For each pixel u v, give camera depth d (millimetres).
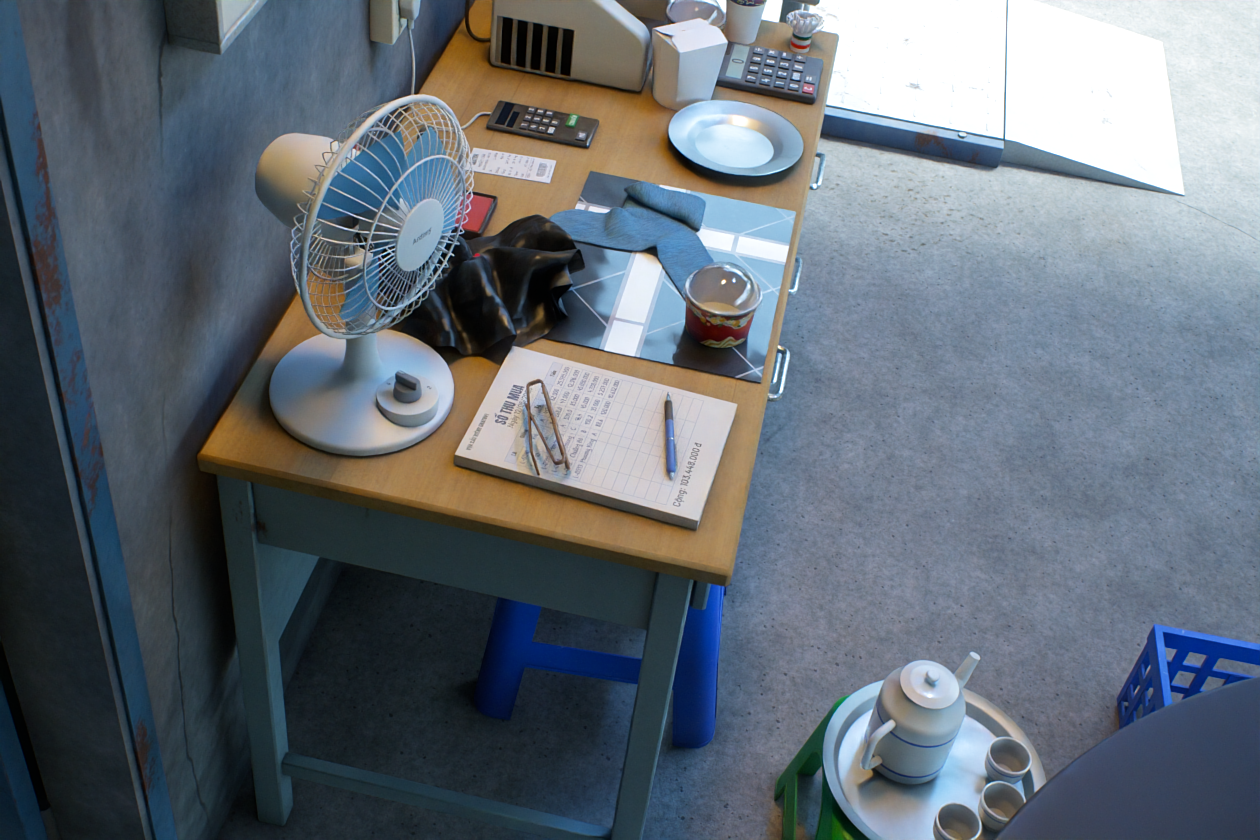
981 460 2857
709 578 1590
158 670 1742
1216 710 1009
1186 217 3561
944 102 3724
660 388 1760
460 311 1795
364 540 1694
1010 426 2938
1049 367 3087
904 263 3306
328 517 1681
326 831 2138
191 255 1578
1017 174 3626
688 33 2203
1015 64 3907
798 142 2184
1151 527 2768
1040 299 3259
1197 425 2998
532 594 1697
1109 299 3284
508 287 1821
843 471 2796
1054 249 3406
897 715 1897
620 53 2232
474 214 1983
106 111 1319
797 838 2207
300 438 1652
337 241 1564
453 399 1734
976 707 2059
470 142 2134
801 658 2457
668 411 1718
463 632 2426
